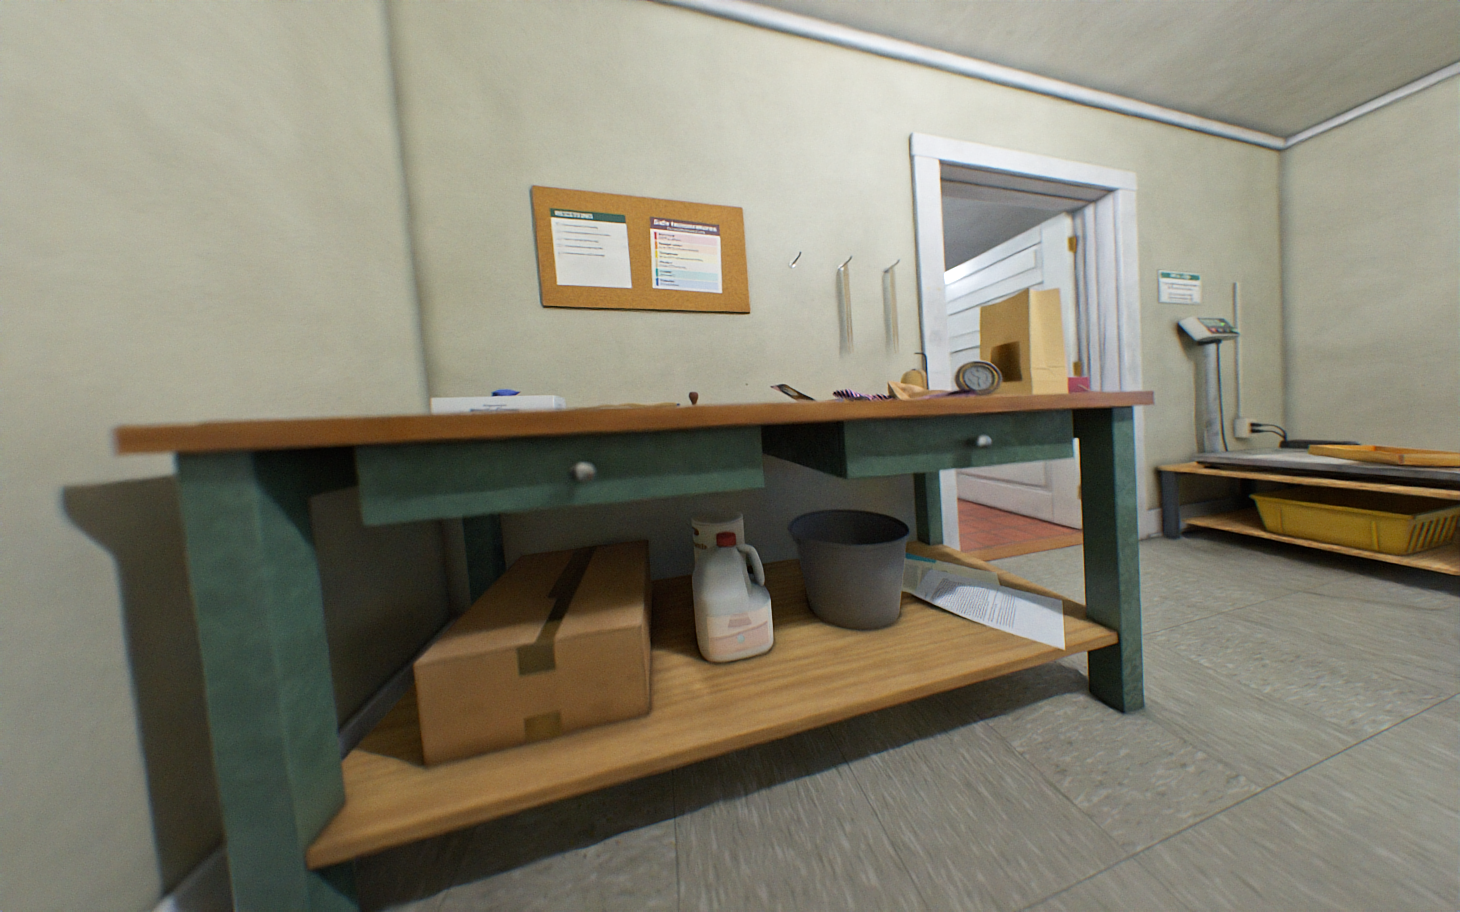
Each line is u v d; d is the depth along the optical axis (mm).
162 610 406
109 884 353
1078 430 732
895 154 1243
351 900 433
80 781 341
